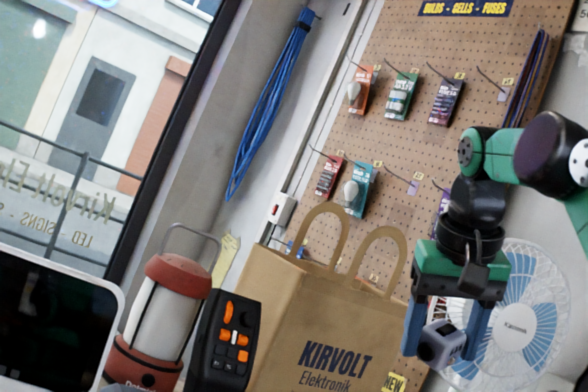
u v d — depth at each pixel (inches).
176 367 33.76
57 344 25.45
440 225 21.00
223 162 91.99
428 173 60.99
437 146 61.21
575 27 52.81
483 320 22.16
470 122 58.74
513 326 39.45
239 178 88.36
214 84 88.98
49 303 25.26
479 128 19.83
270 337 33.88
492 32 60.05
